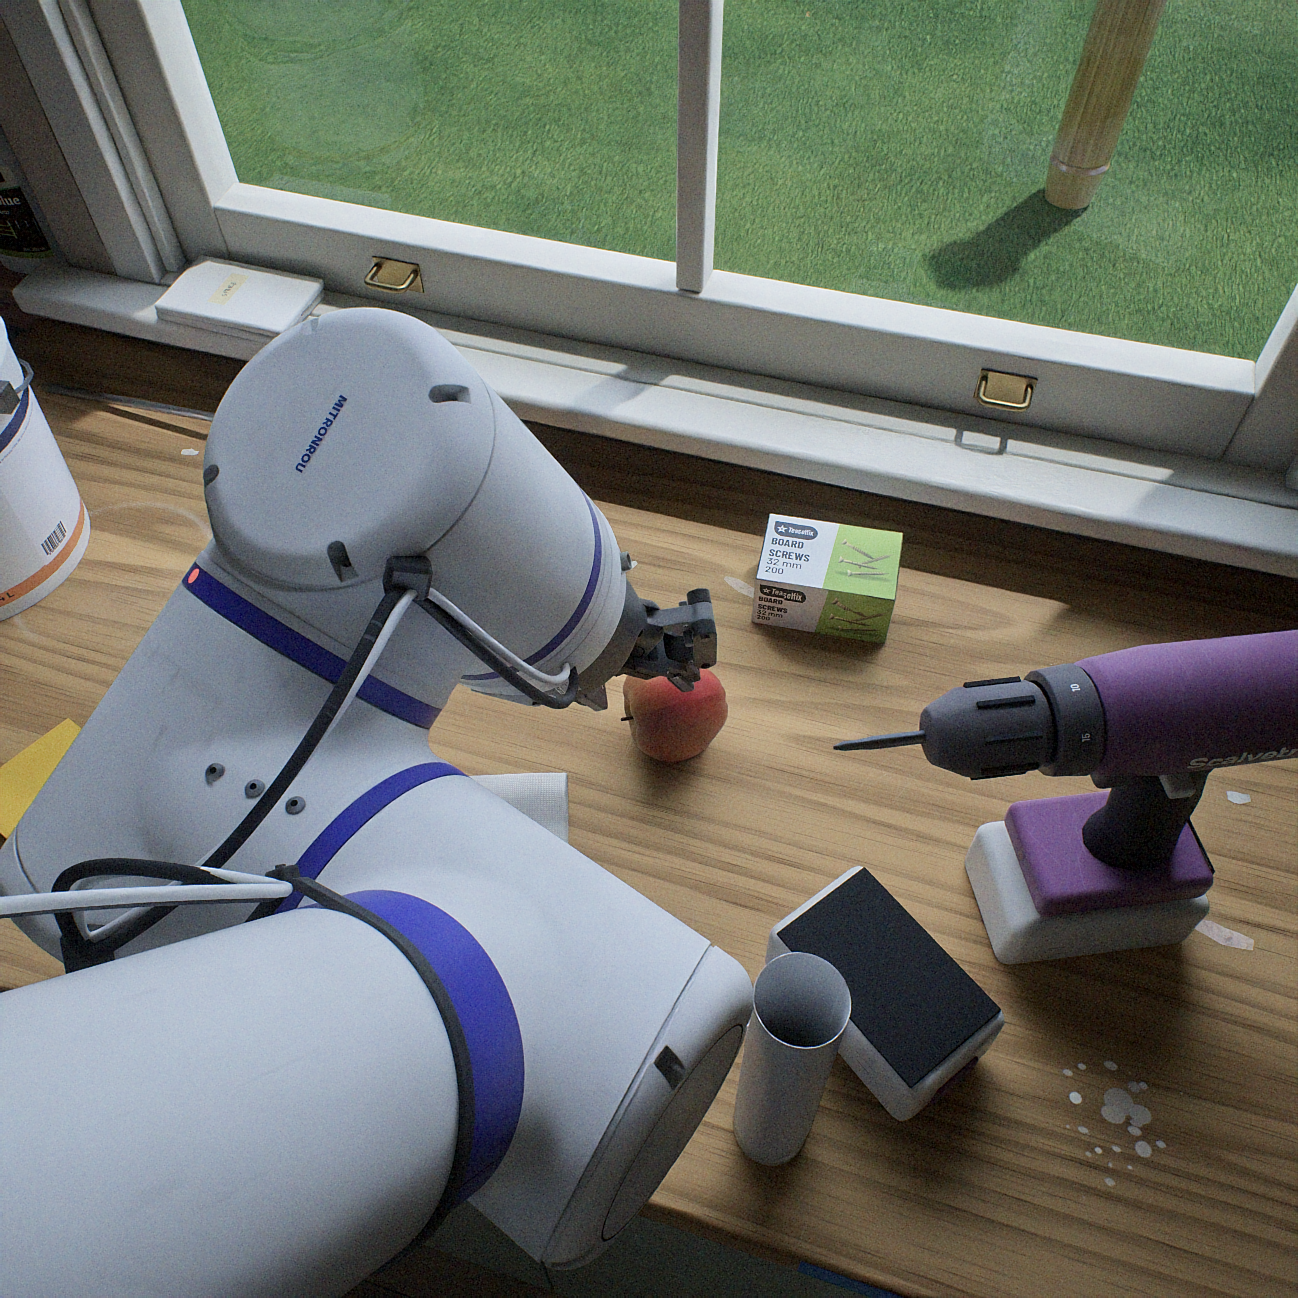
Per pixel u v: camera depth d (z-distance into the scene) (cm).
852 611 80.0
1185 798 57.2
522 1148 30.0
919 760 76.1
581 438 95.3
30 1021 20.5
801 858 71.9
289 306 92.7
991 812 73.7
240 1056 22.2
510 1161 30.0
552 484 42.4
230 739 36.5
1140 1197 60.1
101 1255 18.2
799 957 48.9
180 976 23.4
